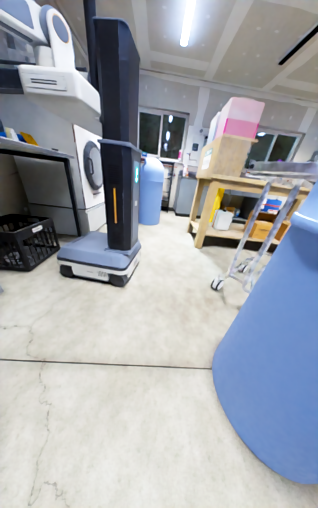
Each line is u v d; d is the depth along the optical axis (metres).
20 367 0.601
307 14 1.561
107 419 0.505
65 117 0.740
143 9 1.727
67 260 1.017
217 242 2.230
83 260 1.007
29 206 1.635
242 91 2.851
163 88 2.818
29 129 1.303
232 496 0.407
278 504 0.405
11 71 0.685
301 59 2.078
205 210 1.679
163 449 0.463
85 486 0.394
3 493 0.372
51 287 1.009
